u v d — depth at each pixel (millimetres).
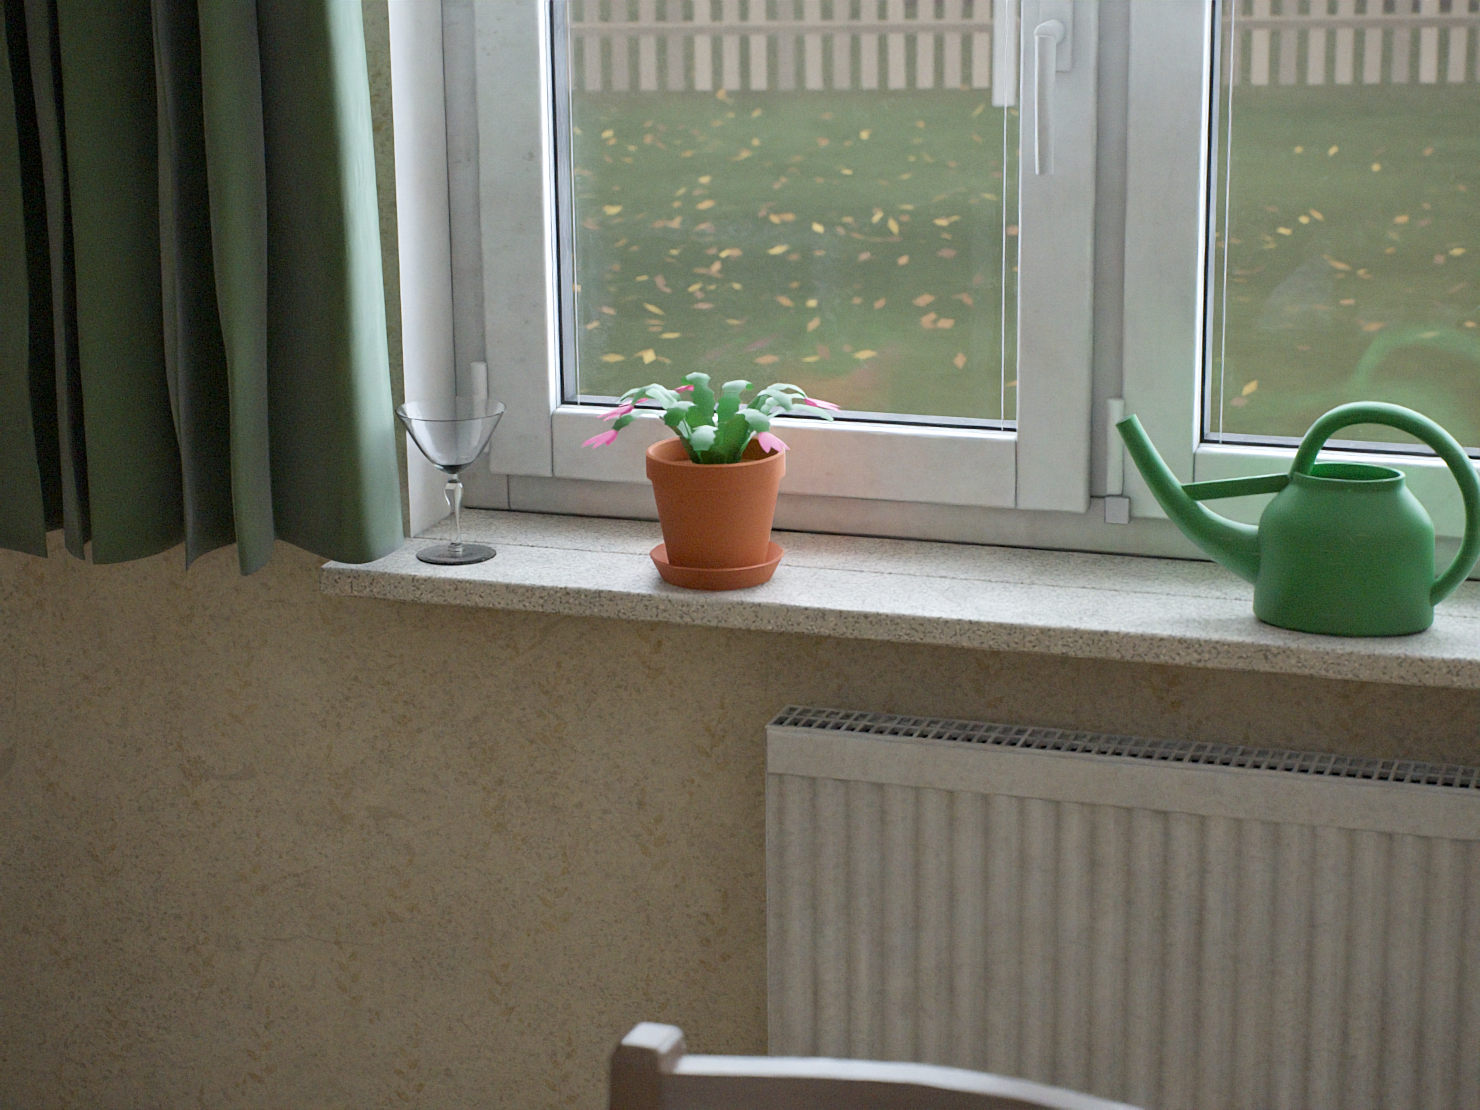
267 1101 3385
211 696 3280
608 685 3133
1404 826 2809
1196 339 2963
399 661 3200
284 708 3256
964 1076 1735
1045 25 2880
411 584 3026
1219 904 2883
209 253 3000
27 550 3050
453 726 3199
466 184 3177
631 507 3209
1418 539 2769
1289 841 2847
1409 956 2841
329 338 2940
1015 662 2992
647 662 3113
